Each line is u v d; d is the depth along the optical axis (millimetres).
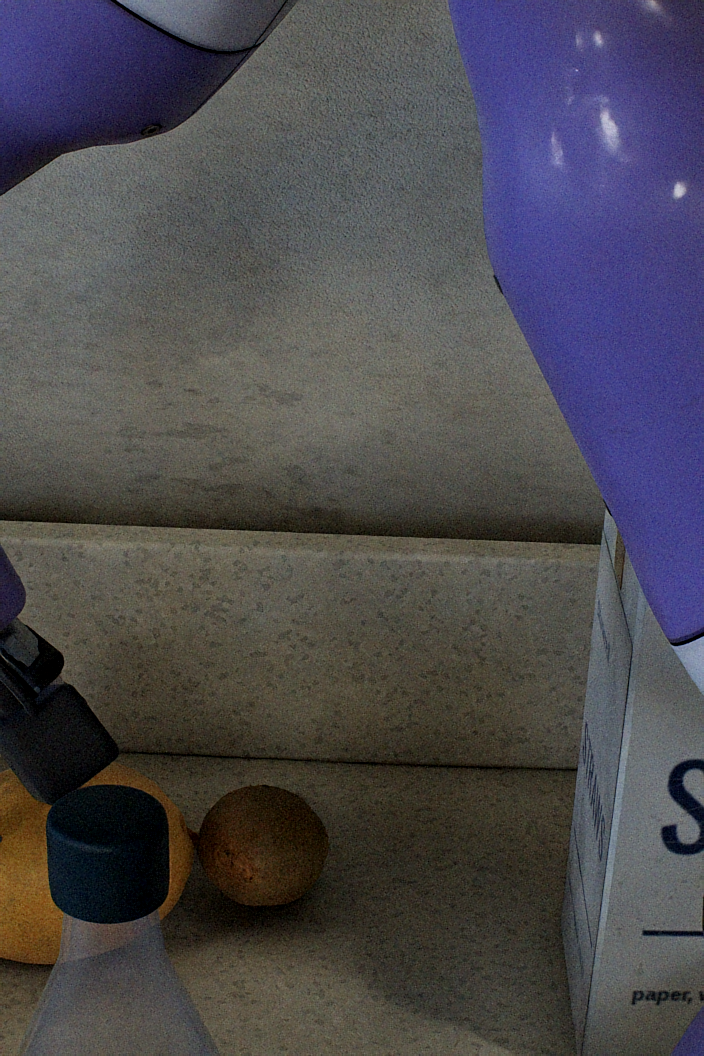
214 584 762
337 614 766
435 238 748
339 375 772
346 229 747
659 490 324
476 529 799
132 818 435
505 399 775
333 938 680
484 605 763
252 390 776
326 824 751
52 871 435
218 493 795
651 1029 603
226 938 678
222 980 654
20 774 473
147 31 327
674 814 568
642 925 585
